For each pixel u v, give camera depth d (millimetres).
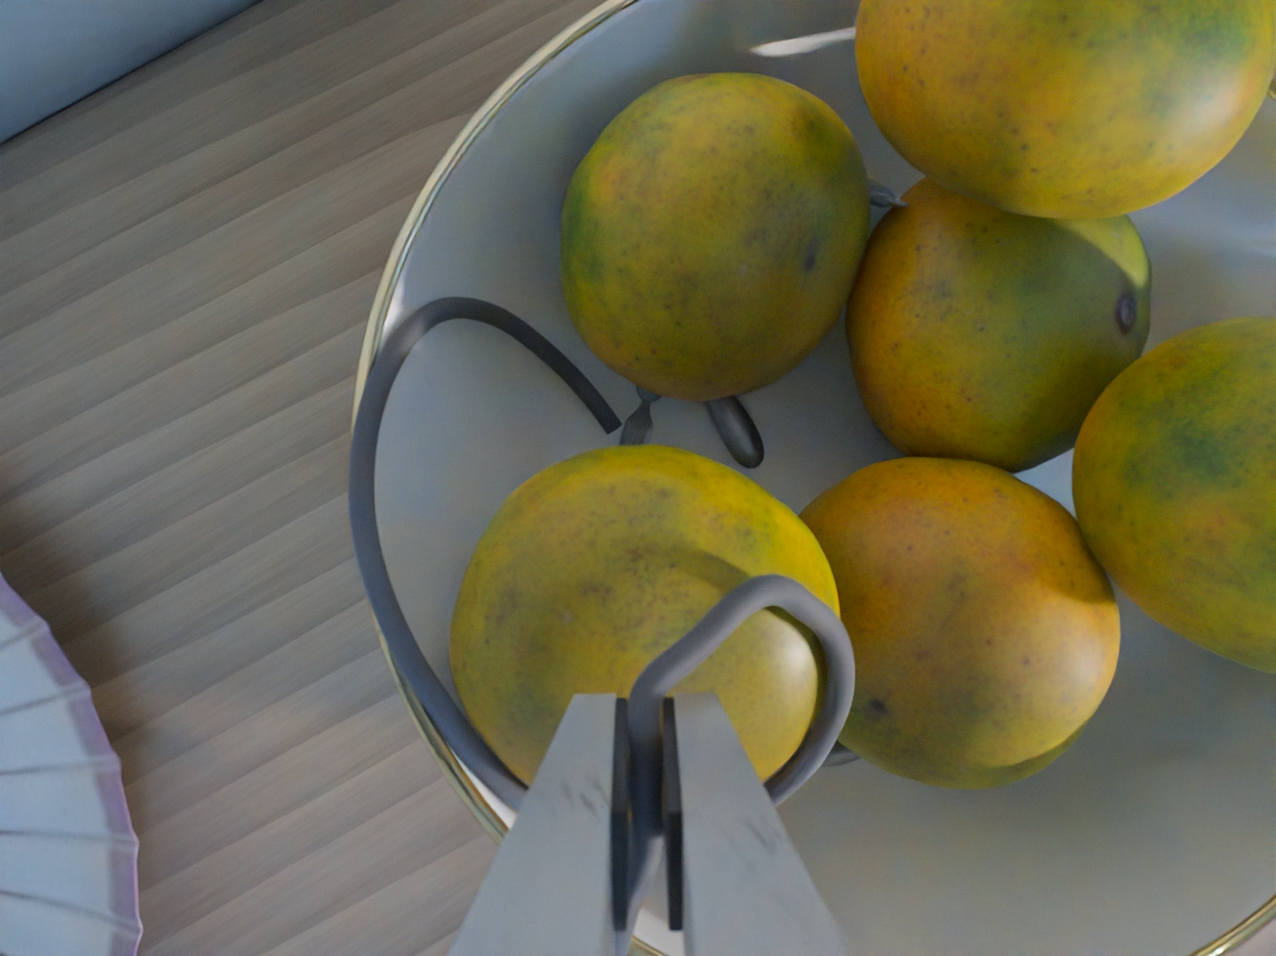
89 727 255
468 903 276
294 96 308
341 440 293
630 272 212
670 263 208
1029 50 167
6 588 258
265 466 292
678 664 156
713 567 181
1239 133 182
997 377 219
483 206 234
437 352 237
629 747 154
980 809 255
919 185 240
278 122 307
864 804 260
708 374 227
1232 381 184
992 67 171
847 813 258
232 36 311
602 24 222
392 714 282
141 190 303
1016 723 204
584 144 251
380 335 209
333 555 288
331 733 281
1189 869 217
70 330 296
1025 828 248
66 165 304
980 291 217
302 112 308
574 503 186
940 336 220
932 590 204
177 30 313
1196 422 184
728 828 123
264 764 280
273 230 302
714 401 278
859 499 223
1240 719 237
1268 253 244
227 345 297
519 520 191
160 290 299
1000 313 216
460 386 249
